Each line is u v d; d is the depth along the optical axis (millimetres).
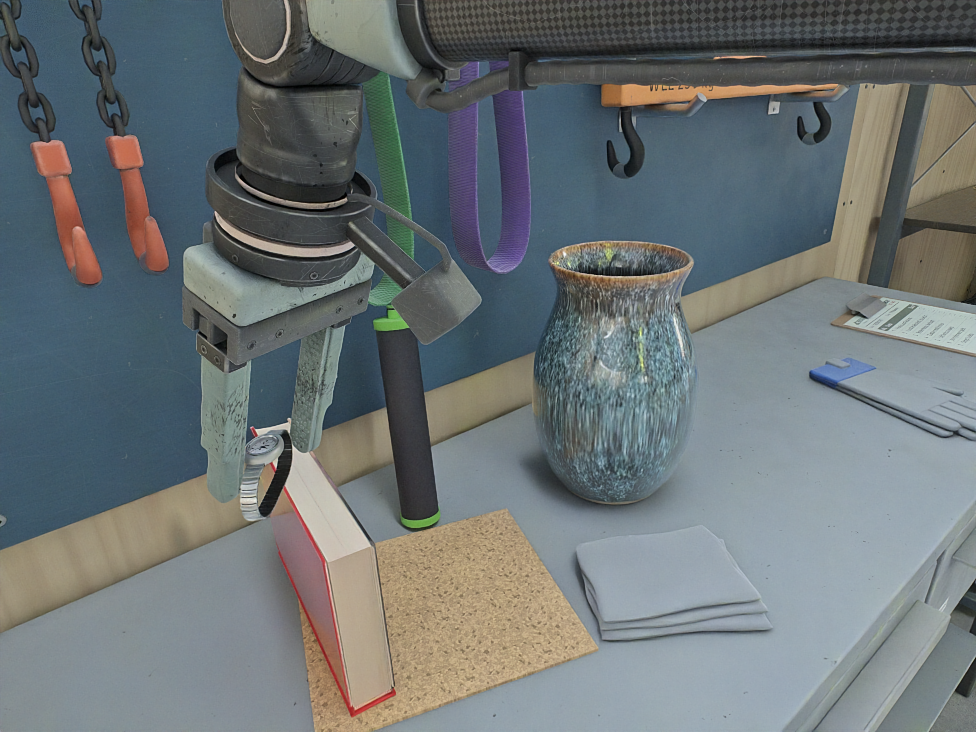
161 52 520
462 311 245
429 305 243
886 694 552
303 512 474
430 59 197
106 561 632
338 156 248
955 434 816
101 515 615
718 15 146
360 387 743
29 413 538
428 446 667
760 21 143
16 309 511
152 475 620
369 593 451
